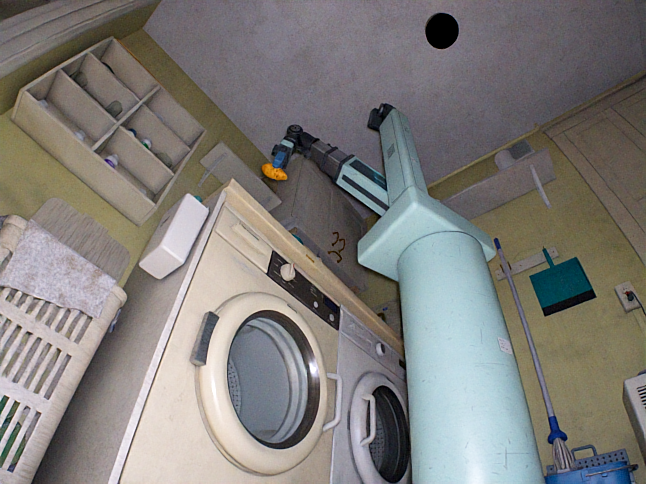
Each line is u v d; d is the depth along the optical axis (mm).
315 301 1126
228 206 961
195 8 1743
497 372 588
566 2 1456
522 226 1686
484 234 939
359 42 1809
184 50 1924
